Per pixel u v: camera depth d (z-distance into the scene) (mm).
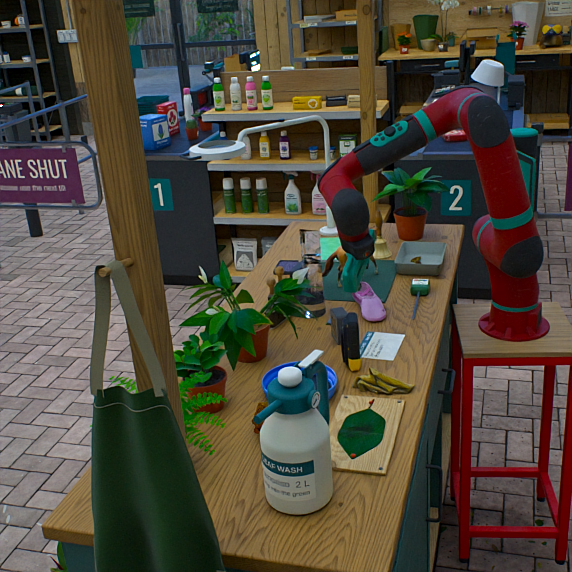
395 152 2057
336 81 4316
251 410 1814
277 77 4400
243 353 2013
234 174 4712
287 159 4343
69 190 4938
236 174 4708
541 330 2332
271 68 8746
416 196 2672
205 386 1766
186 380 1601
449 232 2826
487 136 1901
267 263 2675
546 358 2237
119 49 1023
